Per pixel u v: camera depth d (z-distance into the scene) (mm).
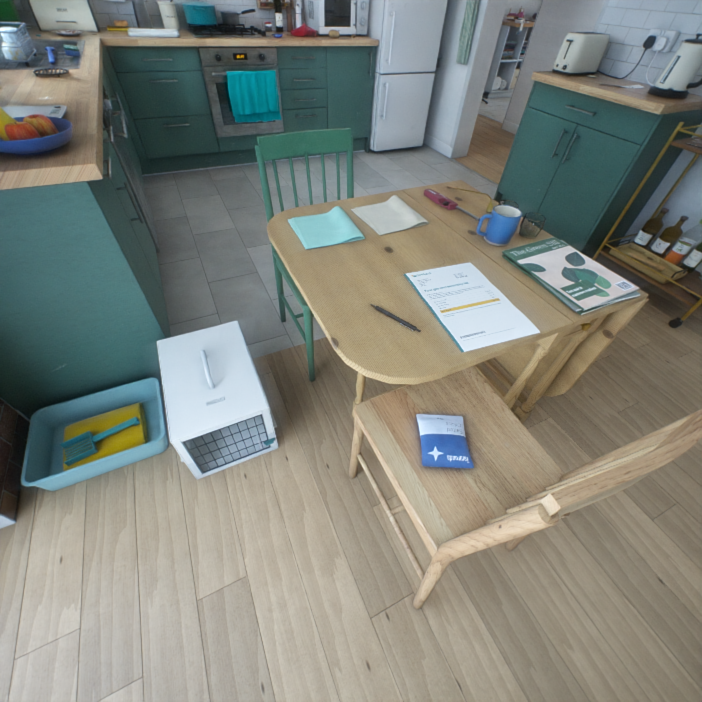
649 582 1121
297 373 1637
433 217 1160
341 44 2957
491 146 4070
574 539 1197
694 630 1043
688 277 2055
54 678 914
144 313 1287
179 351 1314
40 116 960
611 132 1997
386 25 2955
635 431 1503
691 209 2094
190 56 2638
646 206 2289
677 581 1127
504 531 495
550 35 3757
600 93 1958
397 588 1077
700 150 1687
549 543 1185
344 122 3426
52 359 1256
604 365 1761
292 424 1451
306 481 1290
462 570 1118
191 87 2759
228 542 1143
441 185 1345
